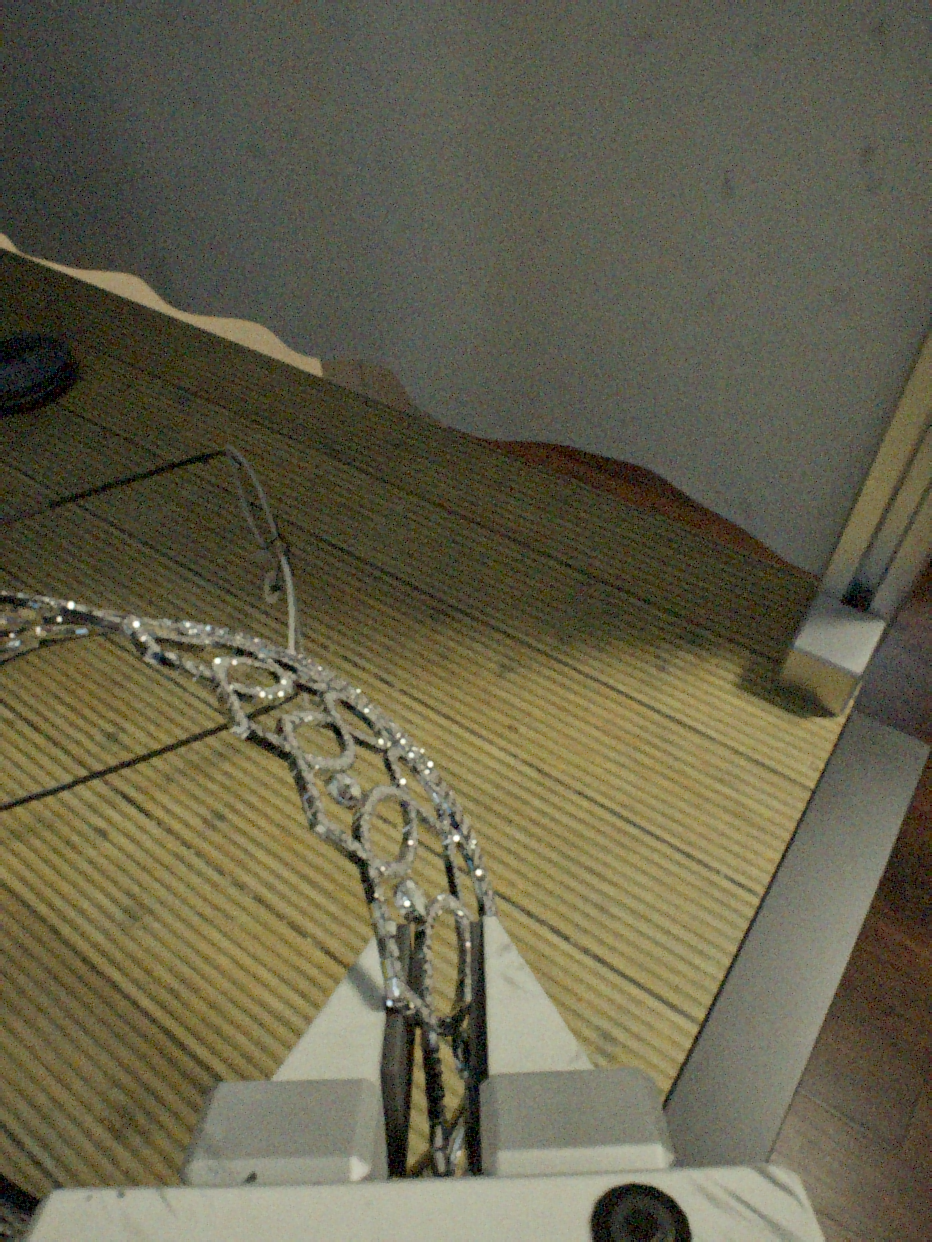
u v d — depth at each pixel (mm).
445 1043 243
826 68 235
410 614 345
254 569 364
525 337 364
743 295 299
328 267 415
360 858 107
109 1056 244
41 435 429
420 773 160
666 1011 246
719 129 270
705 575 351
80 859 283
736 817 283
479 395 393
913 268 247
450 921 266
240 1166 74
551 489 388
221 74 362
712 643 329
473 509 382
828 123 244
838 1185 893
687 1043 240
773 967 255
